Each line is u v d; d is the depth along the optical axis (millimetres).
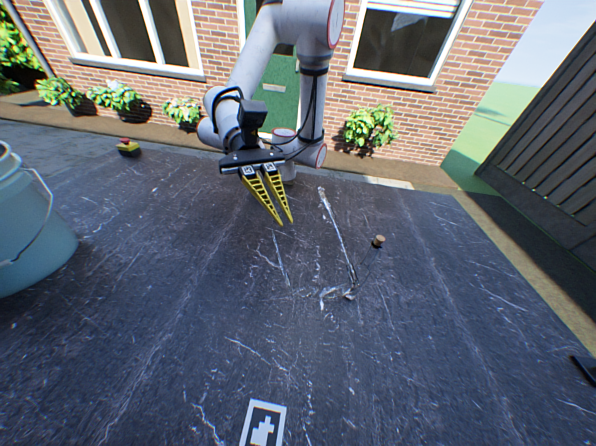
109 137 2913
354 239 719
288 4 493
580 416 396
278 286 546
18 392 344
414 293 573
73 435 314
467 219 891
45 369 370
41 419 323
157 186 845
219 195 841
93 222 656
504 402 401
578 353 490
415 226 814
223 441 325
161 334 431
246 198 844
